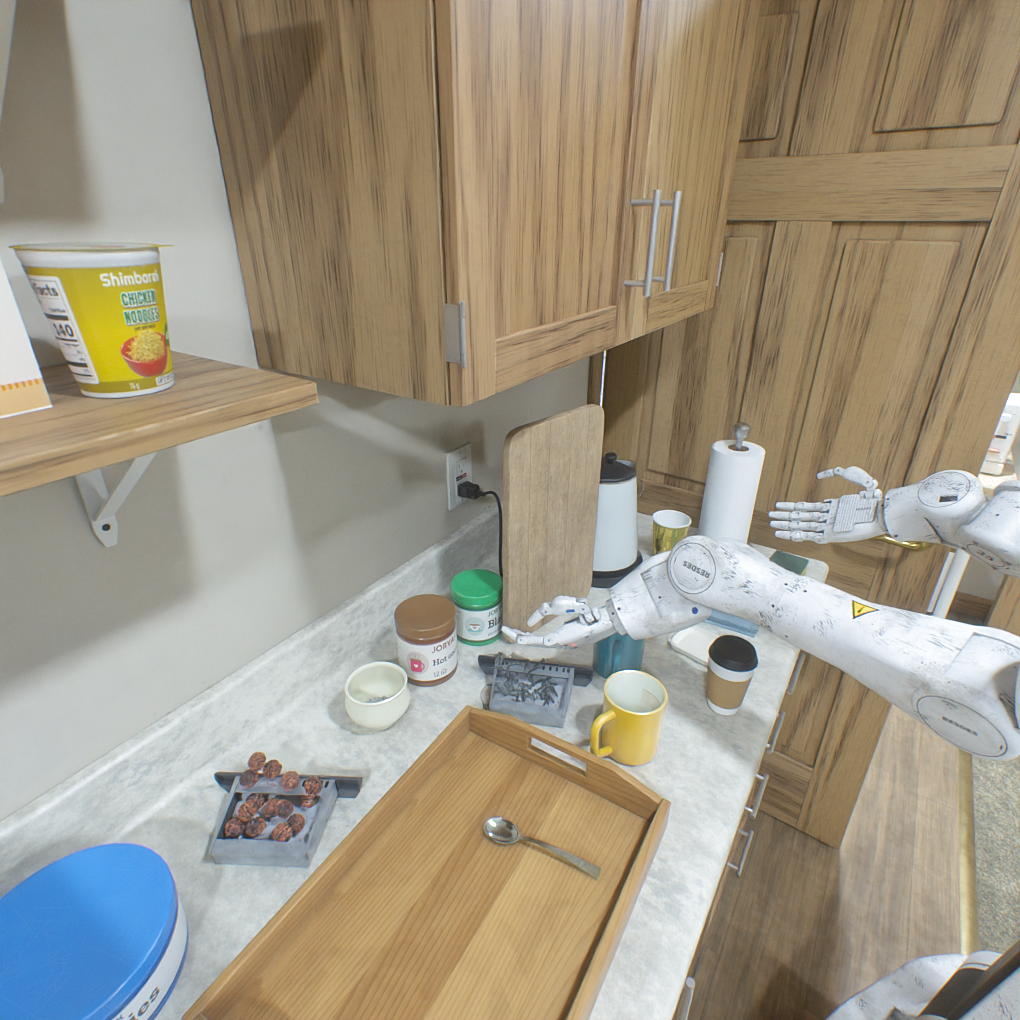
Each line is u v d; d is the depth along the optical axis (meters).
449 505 1.137
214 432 0.451
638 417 1.543
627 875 0.666
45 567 0.600
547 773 0.784
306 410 0.813
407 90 0.492
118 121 0.560
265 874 0.675
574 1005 0.529
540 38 0.555
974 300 1.085
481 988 0.571
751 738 0.849
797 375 1.297
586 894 0.648
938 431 1.184
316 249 0.612
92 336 0.440
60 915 0.568
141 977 0.533
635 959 0.601
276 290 0.667
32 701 0.621
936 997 0.864
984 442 1.149
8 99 0.496
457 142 0.489
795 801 1.683
